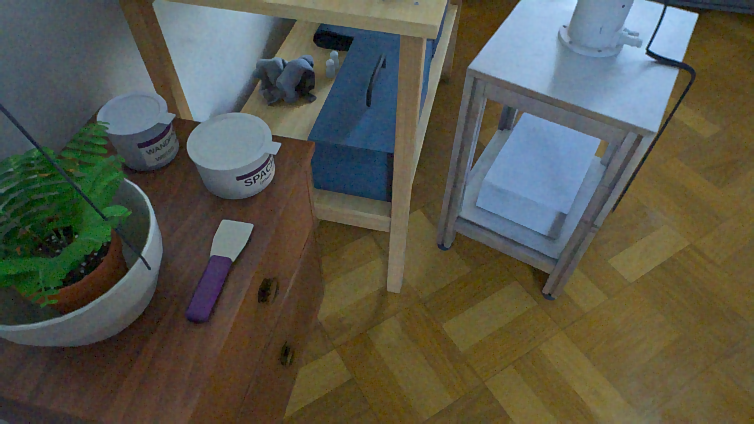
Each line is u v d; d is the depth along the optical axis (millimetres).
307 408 1113
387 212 1072
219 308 599
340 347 1203
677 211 1481
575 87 895
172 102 937
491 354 1197
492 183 1201
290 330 896
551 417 1108
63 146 794
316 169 1059
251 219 683
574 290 1310
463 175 1131
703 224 1452
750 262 1372
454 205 1220
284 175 735
